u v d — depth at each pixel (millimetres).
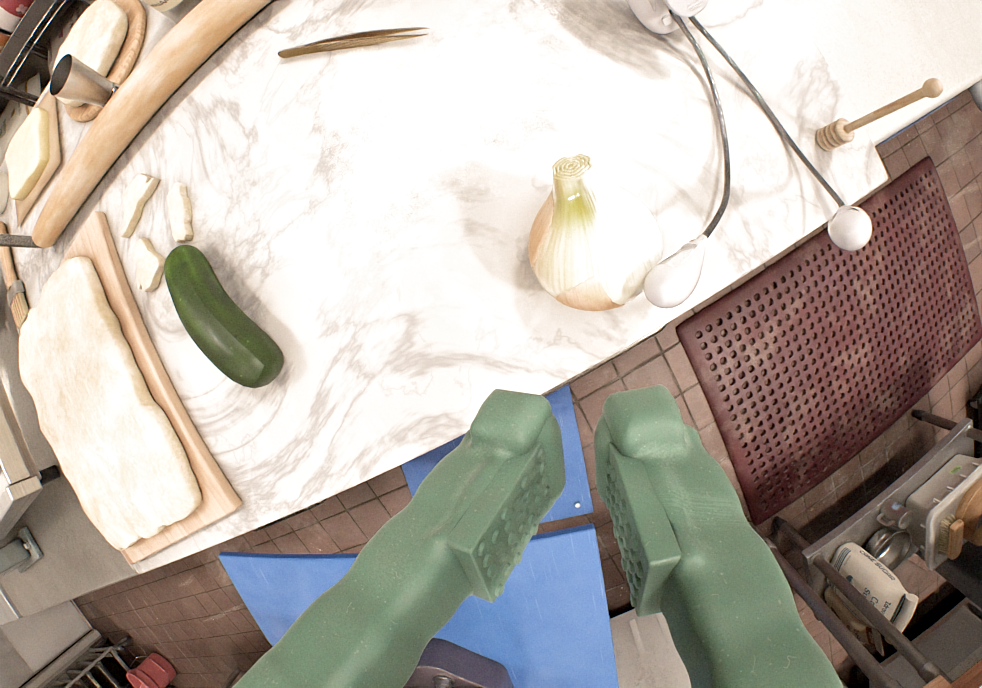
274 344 263
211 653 1596
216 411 297
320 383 281
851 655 496
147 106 246
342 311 272
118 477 280
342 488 291
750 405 1112
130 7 247
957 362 969
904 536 780
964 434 763
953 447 776
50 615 1591
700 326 1090
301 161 262
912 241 945
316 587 383
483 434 79
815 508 1124
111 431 273
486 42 237
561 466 85
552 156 244
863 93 231
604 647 356
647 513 56
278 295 276
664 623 992
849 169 216
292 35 249
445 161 252
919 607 1110
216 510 294
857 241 143
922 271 957
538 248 202
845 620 752
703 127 229
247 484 303
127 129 250
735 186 232
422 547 60
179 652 1658
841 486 1101
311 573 381
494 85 241
